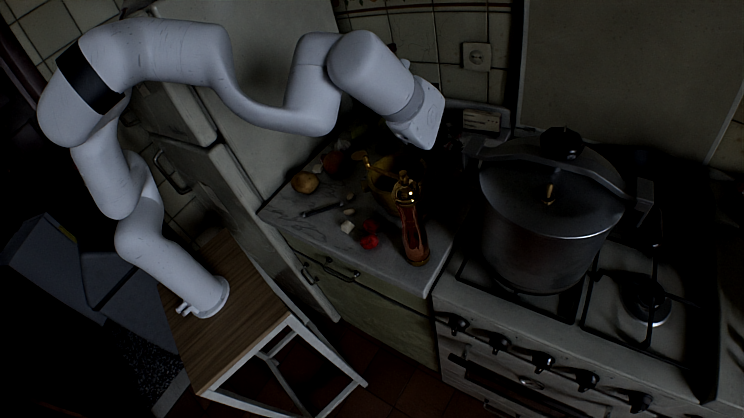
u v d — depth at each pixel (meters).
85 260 1.002
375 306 0.901
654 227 0.348
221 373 0.593
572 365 0.464
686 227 0.432
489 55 0.704
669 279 0.457
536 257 0.402
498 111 0.800
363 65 0.298
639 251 0.512
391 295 0.741
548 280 0.434
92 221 2.937
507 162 0.438
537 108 0.710
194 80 0.331
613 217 0.344
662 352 0.386
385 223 0.684
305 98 0.341
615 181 0.350
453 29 0.711
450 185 0.493
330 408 1.113
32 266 1.327
